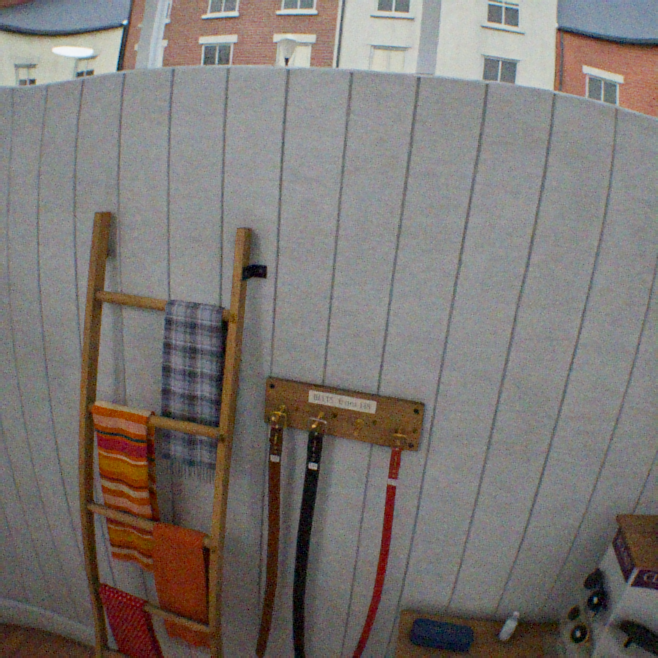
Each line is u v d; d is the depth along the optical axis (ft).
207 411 3.675
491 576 3.938
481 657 3.561
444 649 3.680
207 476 3.849
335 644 4.521
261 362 3.817
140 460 3.753
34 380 4.370
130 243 3.763
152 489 3.959
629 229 3.015
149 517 3.924
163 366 3.650
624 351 3.232
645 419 3.321
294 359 3.751
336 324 3.601
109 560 4.881
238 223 3.540
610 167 2.939
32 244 3.965
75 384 4.262
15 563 5.448
